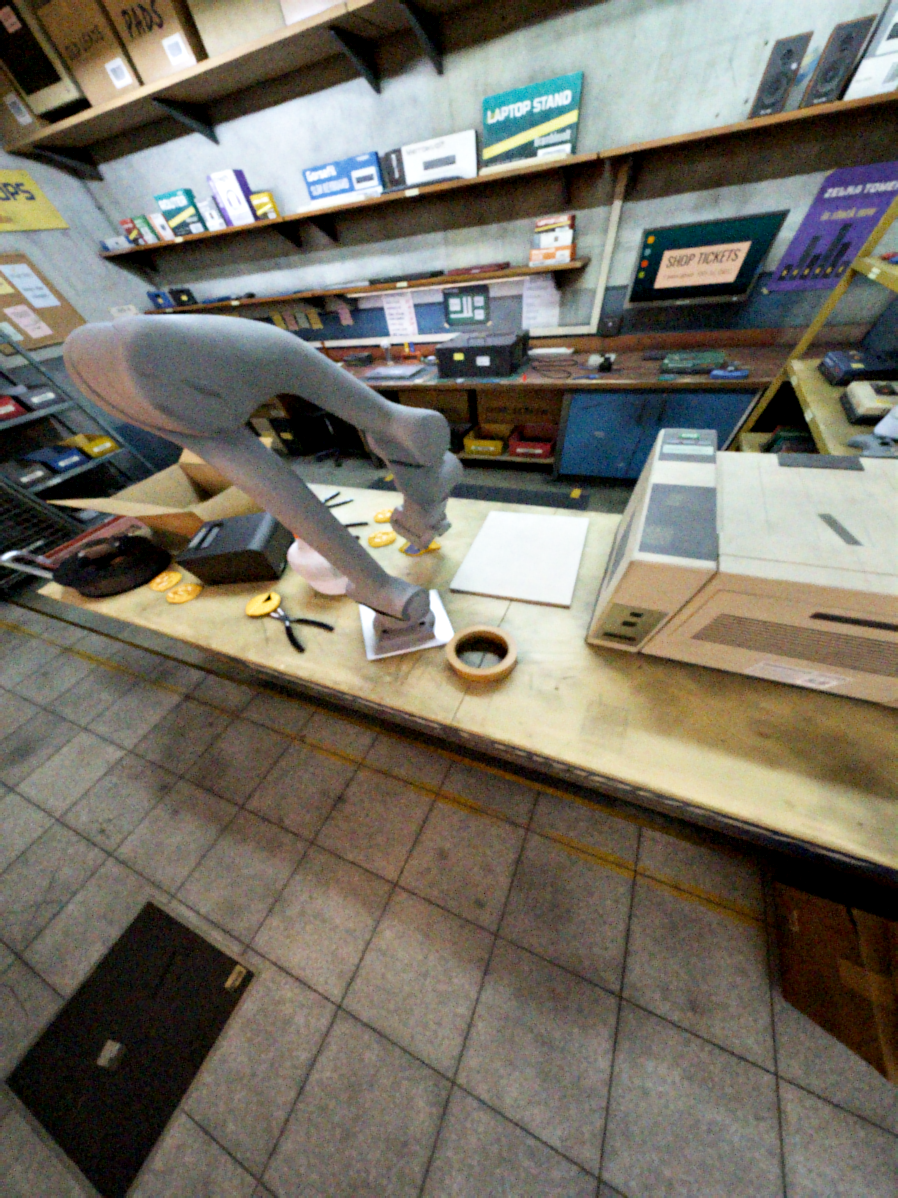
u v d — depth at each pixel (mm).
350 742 1308
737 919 884
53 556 1127
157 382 173
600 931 895
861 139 1300
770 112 1210
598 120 1441
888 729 406
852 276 1183
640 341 2025
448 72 1454
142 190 2167
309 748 1309
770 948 844
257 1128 747
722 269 1589
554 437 2491
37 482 2188
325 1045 816
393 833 1093
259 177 1937
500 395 2415
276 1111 760
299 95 1634
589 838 1030
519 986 846
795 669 410
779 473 467
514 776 1166
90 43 1507
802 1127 681
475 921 934
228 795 1224
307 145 1769
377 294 2261
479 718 468
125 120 1795
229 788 1241
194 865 1091
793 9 1144
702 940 866
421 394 2598
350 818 1134
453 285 2090
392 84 1524
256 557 642
